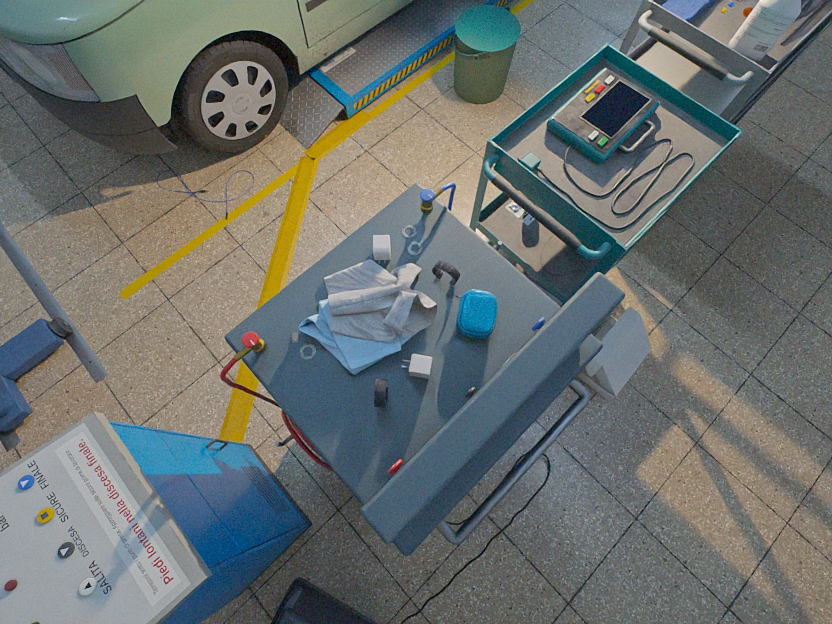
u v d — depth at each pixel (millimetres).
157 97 1739
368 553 1632
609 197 1137
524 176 1147
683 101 1220
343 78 2318
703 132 1209
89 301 1995
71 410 1824
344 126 2333
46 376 1875
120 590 774
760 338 1913
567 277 1466
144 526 823
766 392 1831
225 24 1720
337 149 2286
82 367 1888
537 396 861
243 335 838
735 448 1754
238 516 1147
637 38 2552
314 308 929
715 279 2013
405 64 2353
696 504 1683
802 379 1849
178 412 1818
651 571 1606
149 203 2177
